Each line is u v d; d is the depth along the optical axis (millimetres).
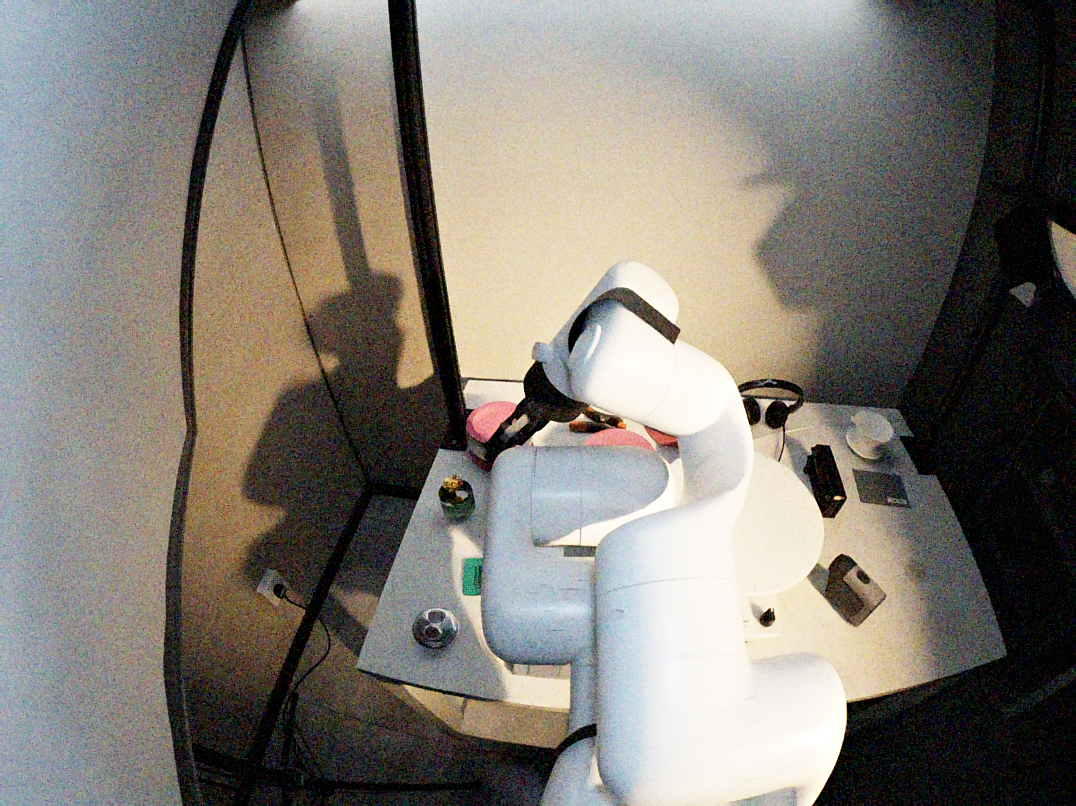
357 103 812
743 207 790
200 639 771
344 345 1268
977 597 487
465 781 904
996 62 423
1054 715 533
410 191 589
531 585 322
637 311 323
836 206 739
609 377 299
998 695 746
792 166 713
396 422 1447
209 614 818
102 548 169
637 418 333
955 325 895
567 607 309
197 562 804
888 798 655
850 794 714
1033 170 339
